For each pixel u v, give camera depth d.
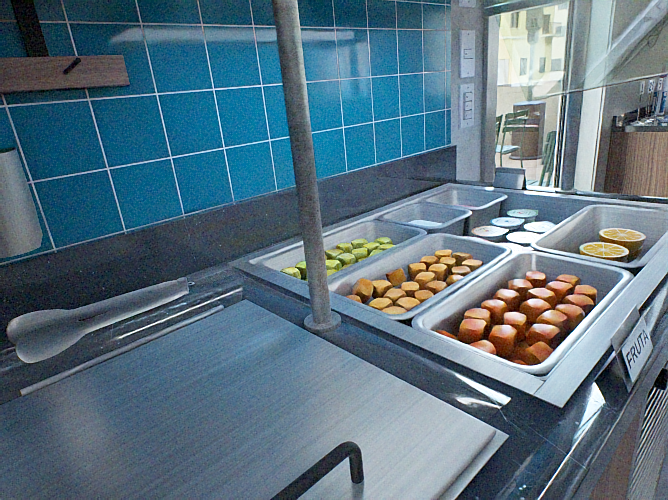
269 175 0.858
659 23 2.394
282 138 0.861
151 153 0.697
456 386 0.418
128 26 0.640
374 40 0.977
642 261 0.645
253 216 0.828
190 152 0.740
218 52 0.739
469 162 1.351
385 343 0.500
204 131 0.750
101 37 0.619
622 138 2.165
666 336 0.462
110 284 0.675
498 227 0.933
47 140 0.600
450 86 1.204
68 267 0.630
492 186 1.154
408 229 0.896
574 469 0.320
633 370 0.393
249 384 0.437
